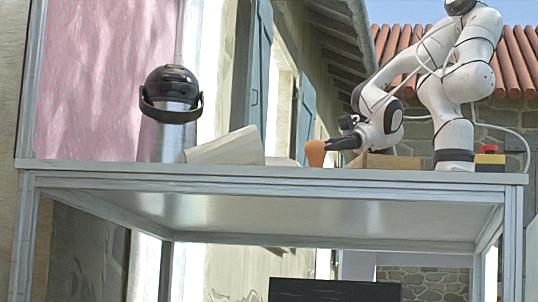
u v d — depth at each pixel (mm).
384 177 2152
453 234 3166
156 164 2245
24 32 2931
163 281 3552
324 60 9347
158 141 2586
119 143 3087
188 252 4527
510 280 2085
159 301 3531
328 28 7989
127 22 3132
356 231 3241
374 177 2156
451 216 2711
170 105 2608
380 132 2993
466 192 2136
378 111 2972
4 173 2858
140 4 3266
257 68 5429
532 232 10503
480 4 2926
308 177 2181
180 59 3710
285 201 2599
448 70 2736
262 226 3256
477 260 3372
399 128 3042
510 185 2113
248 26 5639
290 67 7199
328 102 9766
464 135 2689
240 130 2493
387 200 2178
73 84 2673
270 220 3065
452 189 2133
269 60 5889
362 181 2169
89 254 3144
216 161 2451
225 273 5191
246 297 5786
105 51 2929
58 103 2568
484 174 2117
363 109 3021
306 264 8425
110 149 3001
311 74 8433
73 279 3008
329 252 10116
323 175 2176
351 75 9563
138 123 3283
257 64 5425
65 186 2282
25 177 2308
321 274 10088
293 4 7320
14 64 2917
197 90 2669
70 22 2636
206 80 4761
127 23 3132
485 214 2628
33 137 2338
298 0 7569
